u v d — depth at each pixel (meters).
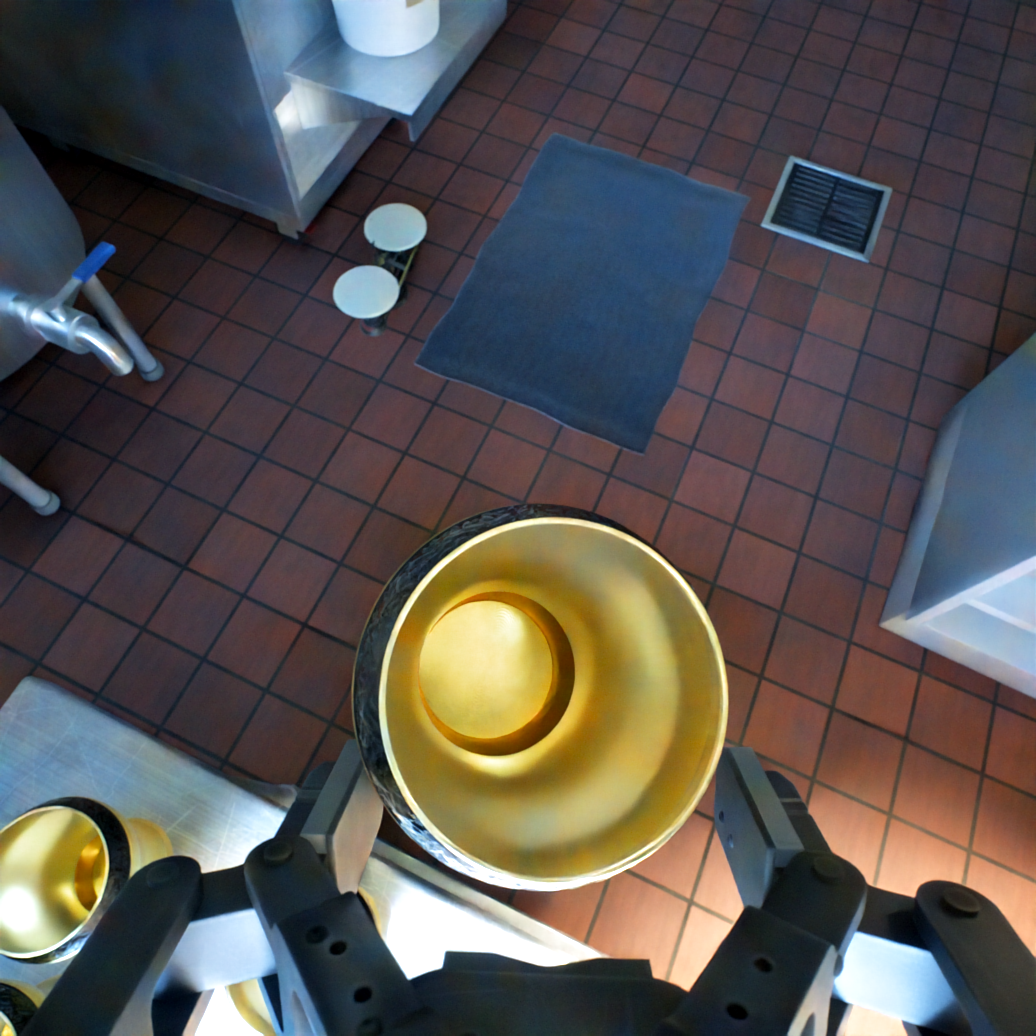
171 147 1.690
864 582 1.541
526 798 0.191
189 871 0.122
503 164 2.028
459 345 1.764
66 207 1.278
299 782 1.356
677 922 1.274
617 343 1.776
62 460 1.622
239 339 1.766
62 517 1.565
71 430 1.654
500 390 1.707
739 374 1.753
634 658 0.198
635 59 2.226
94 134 1.778
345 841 0.140
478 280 1.844
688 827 1.338
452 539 0.154
